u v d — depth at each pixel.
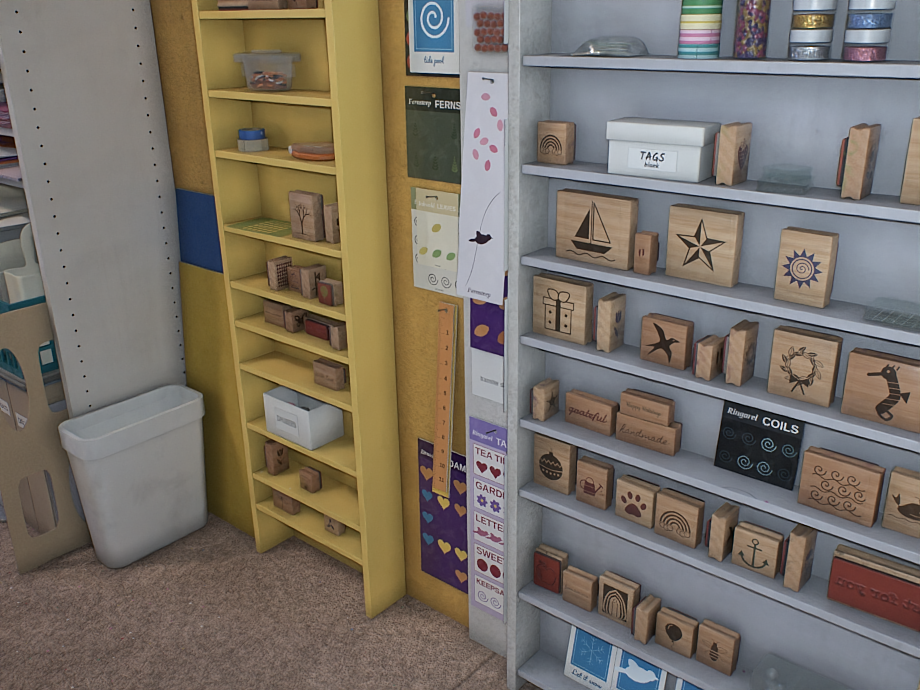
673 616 1.214
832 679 1.106
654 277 1.057
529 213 1.155
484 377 1.335
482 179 1.205
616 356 1.122
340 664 1.489
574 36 1.085
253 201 1.587
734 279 1.014
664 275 1.064
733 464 1.091
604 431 1.191
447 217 1.315
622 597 1.257
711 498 1.147
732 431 1.086
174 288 1.833
